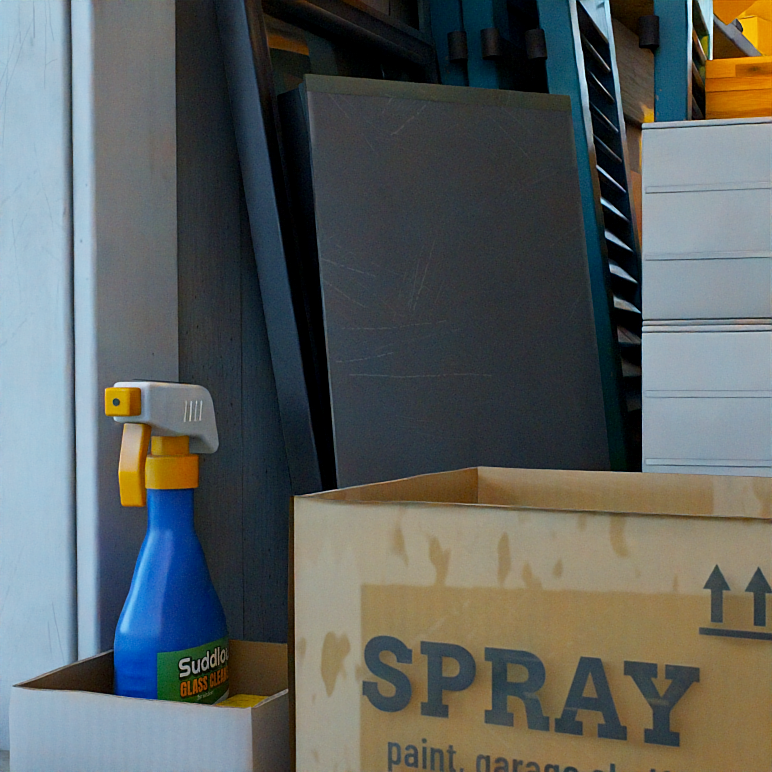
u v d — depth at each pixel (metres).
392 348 0.951
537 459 0.983
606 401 1.279
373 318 0.949
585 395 1.008
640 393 1.512
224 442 1.052
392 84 0.985
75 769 0.772
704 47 1.496
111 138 0.896
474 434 0.966
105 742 0.766
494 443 0.971
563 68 1.284
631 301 1.525
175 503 0.861
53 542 0.890
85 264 0.882
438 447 0.953
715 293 0.945
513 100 1.024
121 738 0.762
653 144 0.954
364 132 0.970
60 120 0.882
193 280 1.013
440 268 0.977
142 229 0.927
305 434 0.956
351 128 0.966
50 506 0.891
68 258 0.885
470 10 1.313
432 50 1.281
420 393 0.954
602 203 1.344
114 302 0.899
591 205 1.280
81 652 0.888
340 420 0.927
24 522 0.898
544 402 0.993
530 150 1.023
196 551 0.866
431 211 0.981
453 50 1.295
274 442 1.123
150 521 0.865
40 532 0.894
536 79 1.401
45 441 0.891
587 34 1.473
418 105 0.991
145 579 0.851
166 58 0.952
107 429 0.893
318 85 0.961
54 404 0.888
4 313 0.901
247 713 0.738
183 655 0.842
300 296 0.975
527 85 1.415
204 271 1.027
